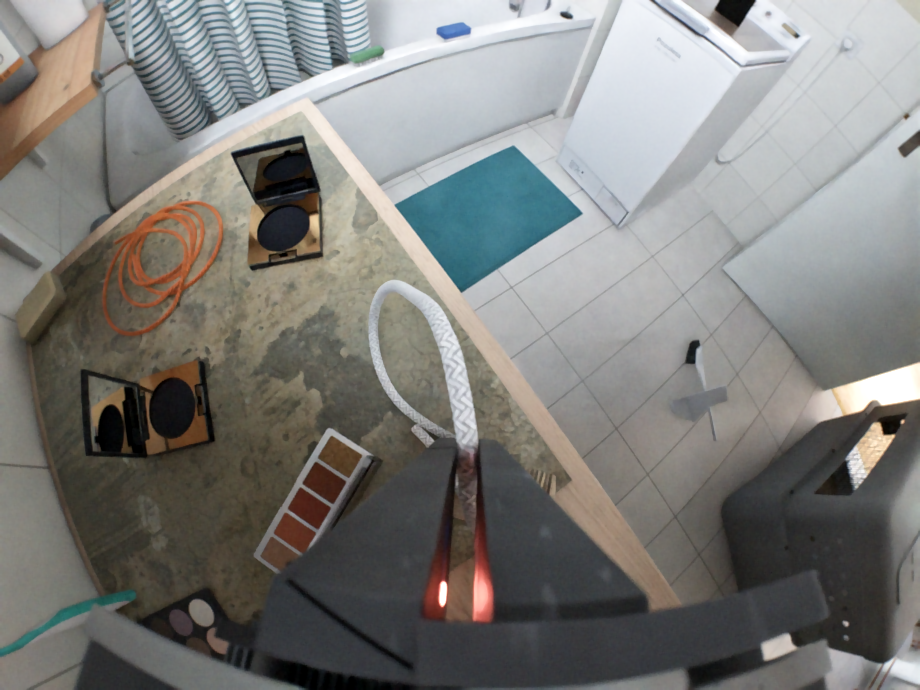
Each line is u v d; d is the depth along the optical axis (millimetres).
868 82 560
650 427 1177
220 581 237
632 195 1200
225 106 735
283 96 764
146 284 294
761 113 1008
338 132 970
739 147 1189
